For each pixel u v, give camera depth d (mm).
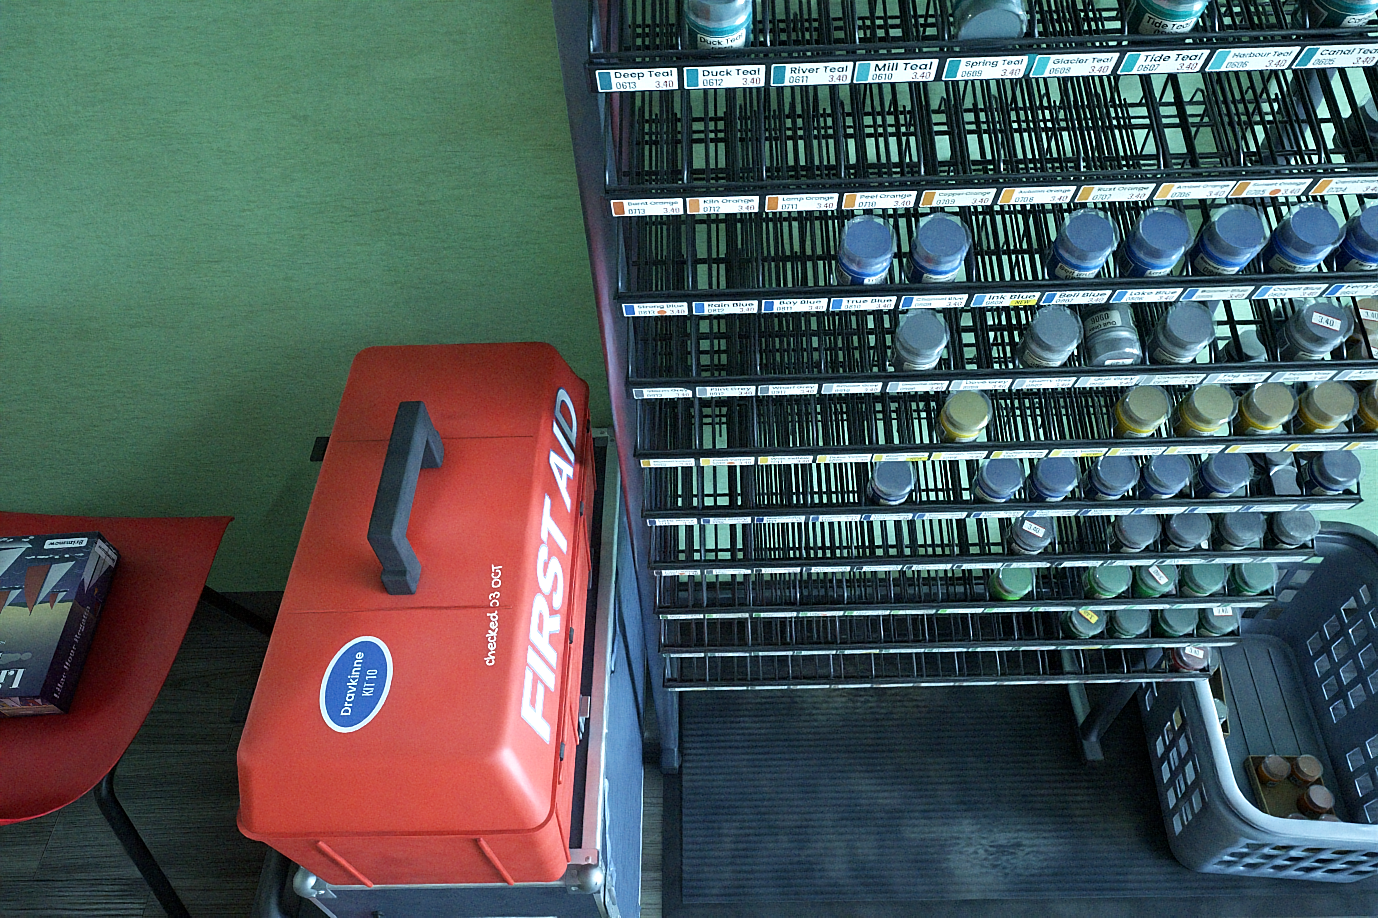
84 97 893
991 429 726
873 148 937
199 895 1355
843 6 612
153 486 1337
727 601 1508
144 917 1339
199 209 988
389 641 730
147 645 1103
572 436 923
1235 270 597
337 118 910
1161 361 667
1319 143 539
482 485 819
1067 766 1421
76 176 957
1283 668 1503
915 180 542
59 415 1225
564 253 1032
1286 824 1108
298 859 775
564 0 559
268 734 687
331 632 736
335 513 806
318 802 697
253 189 970
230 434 1254
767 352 776
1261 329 833
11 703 1031
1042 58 486
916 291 607
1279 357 660
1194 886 1313
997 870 1335
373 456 843
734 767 1437
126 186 966
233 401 1206
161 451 1280
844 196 551
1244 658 1516
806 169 663
